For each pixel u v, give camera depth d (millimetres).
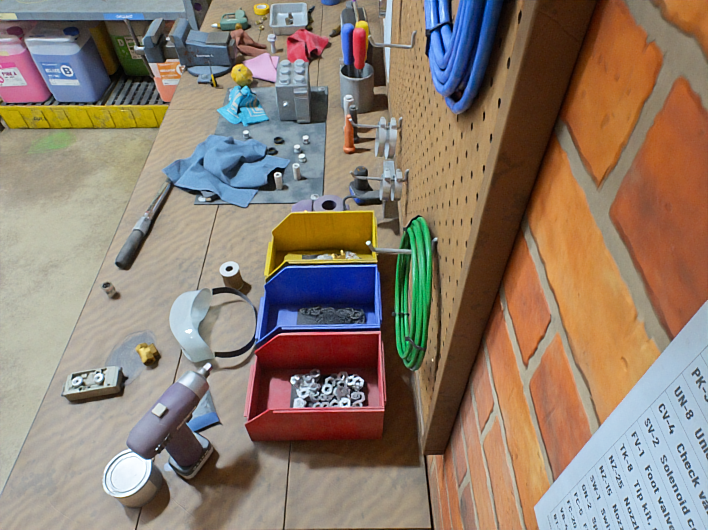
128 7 2567
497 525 424
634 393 208
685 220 177
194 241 1197
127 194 2676
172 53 1691
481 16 299
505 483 398
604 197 233
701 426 169
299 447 869
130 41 3013
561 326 283
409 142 809
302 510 803
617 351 223
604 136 232
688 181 175
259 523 793
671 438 185
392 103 1153
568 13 238
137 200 1296
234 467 849
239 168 1347
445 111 488
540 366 316
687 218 176
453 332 447
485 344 450
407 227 610
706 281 167
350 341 889
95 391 925
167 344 1010
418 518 793
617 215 221
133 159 2874
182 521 797
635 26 207
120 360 987
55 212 2592
